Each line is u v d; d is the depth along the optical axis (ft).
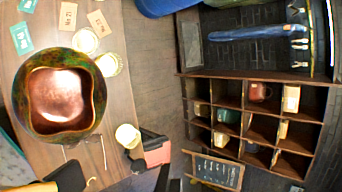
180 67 6.532
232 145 5.904
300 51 3.746
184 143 7.184
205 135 7.097
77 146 1.375
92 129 1.083
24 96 0.754
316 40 3.250
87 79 1.360
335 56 2.128
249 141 4.873
